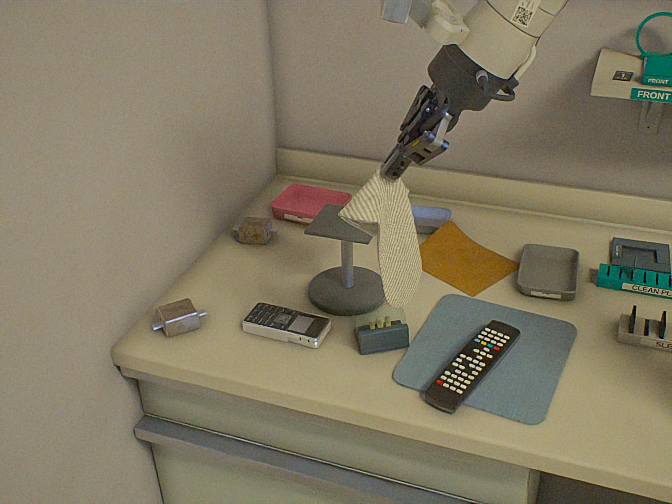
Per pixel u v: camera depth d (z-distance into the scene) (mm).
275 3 1402
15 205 888
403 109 1419
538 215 1410
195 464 1252
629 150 1309
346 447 1102
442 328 1129
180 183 1225
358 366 1069
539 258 1283
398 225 925
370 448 1085
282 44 1439
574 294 1174
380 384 1036
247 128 1416
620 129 1297
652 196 1336
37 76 887
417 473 1077
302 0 1381
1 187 863
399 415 986
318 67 1436
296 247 1339
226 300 1211
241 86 1366
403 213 922
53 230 957
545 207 1403
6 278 894
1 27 824
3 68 836
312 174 1546
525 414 976
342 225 1140
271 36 1438
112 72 1016
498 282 1232
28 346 949
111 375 1131
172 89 1158
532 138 1359
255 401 1072
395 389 1027
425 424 972
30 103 883
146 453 1264
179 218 1240
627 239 1313
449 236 1335
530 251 1290
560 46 1263
